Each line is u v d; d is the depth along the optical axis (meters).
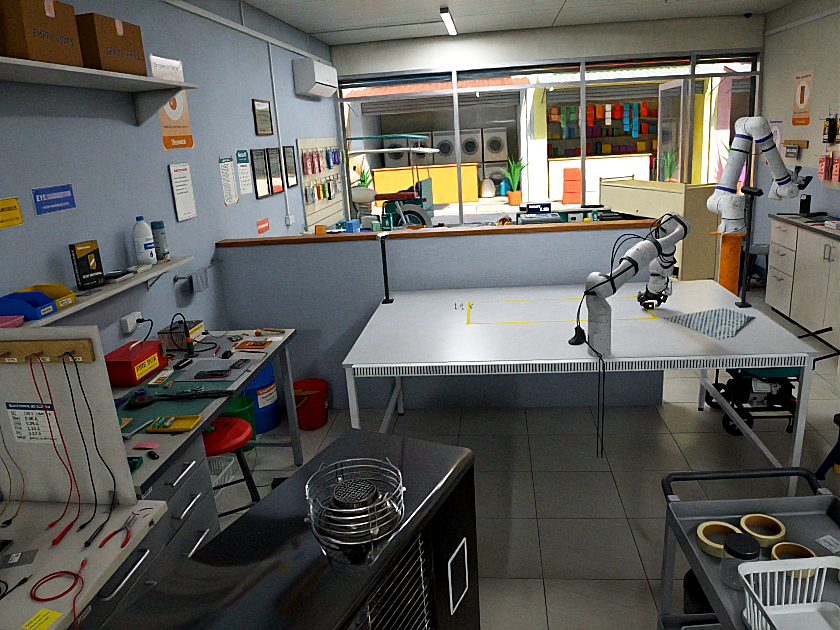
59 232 2.418
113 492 1.649
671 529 1.437
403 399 3.973
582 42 6.319
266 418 3.759
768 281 5.378
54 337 1.536
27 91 2.247
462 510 1.241
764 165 6.288
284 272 3.824
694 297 3.148
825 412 3.509
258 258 3.818
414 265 3.714
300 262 3.793
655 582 2.306
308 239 3.730
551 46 6.366
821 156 5.131
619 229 3.511
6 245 2.139
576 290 3.438
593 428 3.550
